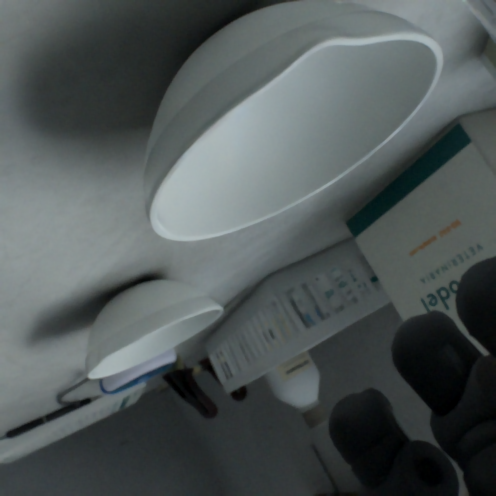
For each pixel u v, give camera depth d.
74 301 0.274
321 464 0.990
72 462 1.469
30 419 0.582
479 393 0.087
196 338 0.661
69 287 0.251
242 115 0.165
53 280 0.231
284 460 1.138
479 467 0.082
